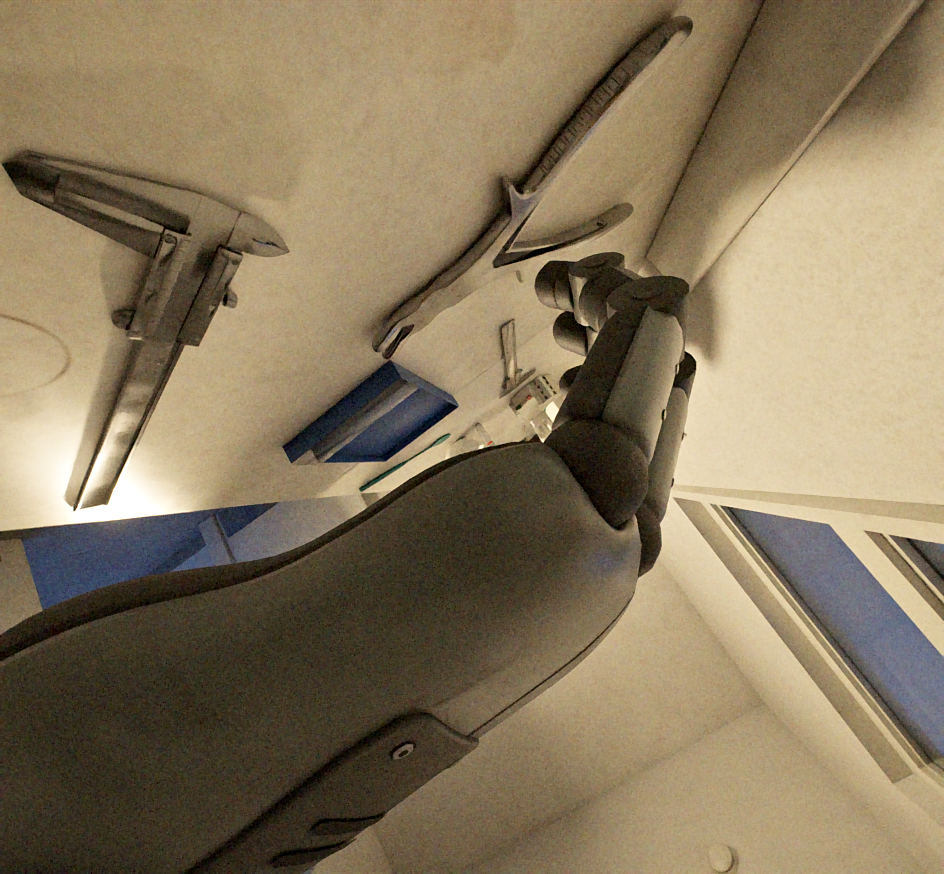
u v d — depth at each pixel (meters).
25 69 0.086
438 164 0.169
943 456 0.279
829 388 0.333
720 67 0.224
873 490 0.361
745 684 1.881
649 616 2.011
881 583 0.527
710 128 0.267
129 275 0.135
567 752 2.010
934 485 0.300
